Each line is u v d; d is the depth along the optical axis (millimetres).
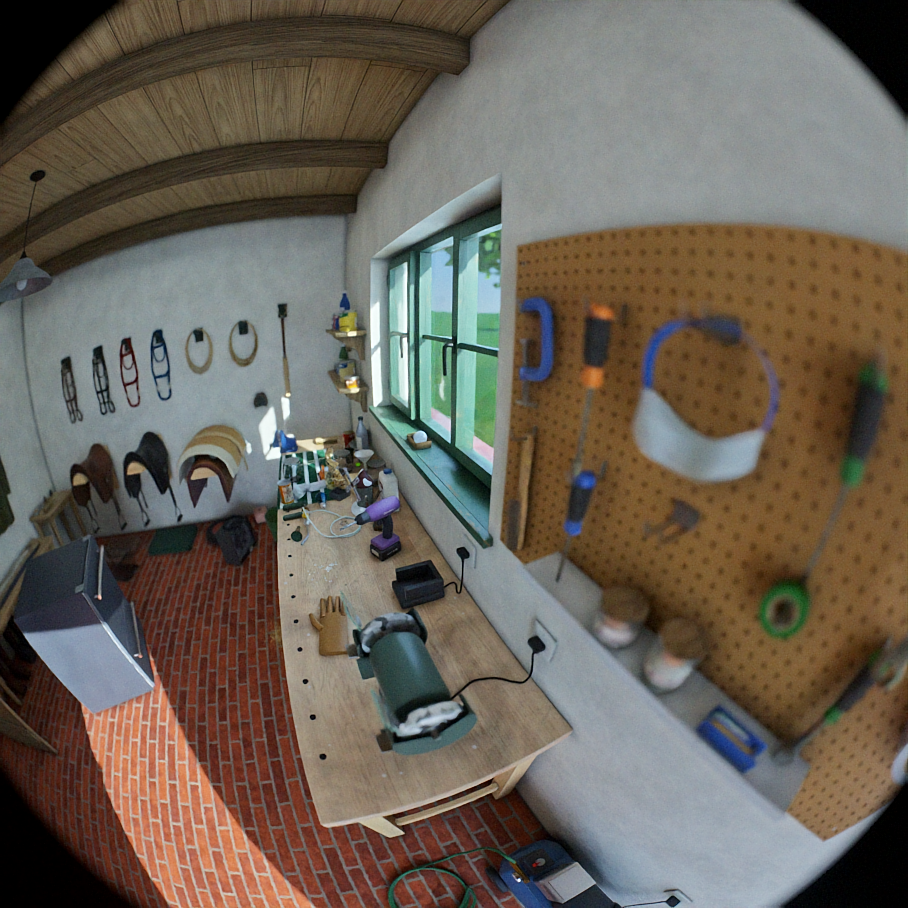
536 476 660
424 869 614
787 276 196
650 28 161
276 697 1358
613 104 305
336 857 611
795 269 185
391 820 661
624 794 451
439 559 1293
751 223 223
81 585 835
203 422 2526
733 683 277
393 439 1629
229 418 2634
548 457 618
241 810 693
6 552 856
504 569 876
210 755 905
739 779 158
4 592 652
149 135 545
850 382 159
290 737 1155
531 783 867
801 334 201
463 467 1315
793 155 132
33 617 534
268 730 1159
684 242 296
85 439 1921
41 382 1467
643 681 339
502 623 928
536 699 734
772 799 109
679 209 301
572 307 497
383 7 337
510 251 641
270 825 674
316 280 2579
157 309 1994
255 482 2931
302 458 2136
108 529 2245
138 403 2122
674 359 355
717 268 270
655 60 200
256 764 957
